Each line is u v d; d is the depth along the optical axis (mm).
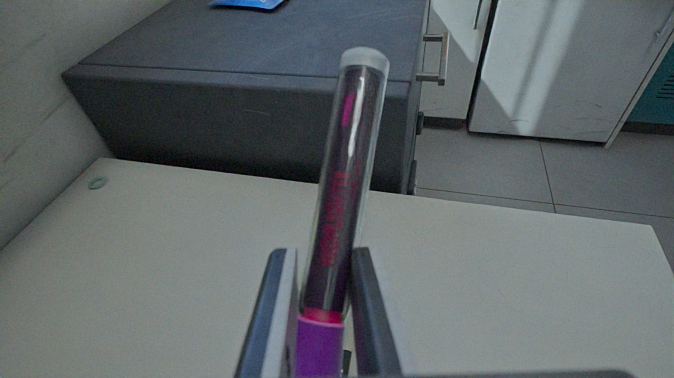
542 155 1517
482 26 1284
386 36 454
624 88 1311
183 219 424
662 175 1388
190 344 318
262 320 81
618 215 1273
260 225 408
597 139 1478
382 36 455
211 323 330
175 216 428
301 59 427
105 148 537
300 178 481
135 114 469
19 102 417
